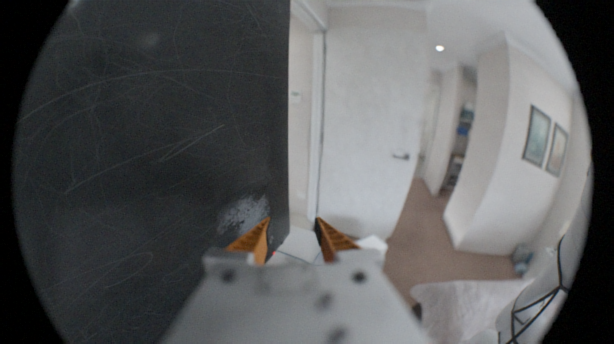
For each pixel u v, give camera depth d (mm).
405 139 1178
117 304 63
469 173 1418
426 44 875
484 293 397
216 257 77
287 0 204
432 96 4100
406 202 2371
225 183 203
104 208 71
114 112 69
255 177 261
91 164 58
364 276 57
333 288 54
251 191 258
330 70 1230
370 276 59
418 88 979
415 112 1062
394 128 1189
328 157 1552
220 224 205
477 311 340
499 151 864
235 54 163
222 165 193
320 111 1444
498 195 963
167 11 69
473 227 1200
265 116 252
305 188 1940
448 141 2116
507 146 789
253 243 108
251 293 50
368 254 83
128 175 91
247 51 178
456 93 1762
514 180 813
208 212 183
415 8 744
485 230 1125
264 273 62
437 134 2626
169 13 72
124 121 79
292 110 1636
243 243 109
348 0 936
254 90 214
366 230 1657
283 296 50
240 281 56
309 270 66
